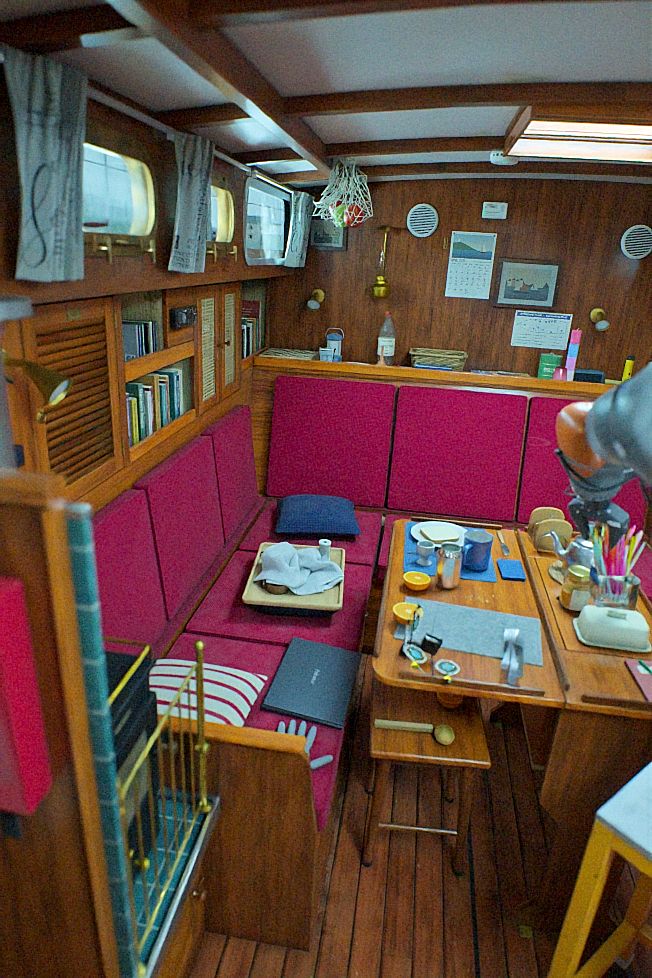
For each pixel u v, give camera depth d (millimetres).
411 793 1925
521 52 1114
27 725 715
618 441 821
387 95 1355
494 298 3002
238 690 1538
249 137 1791
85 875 841
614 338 2995
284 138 1534
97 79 1170
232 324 2622
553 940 1512
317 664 1766
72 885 853
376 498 2917
